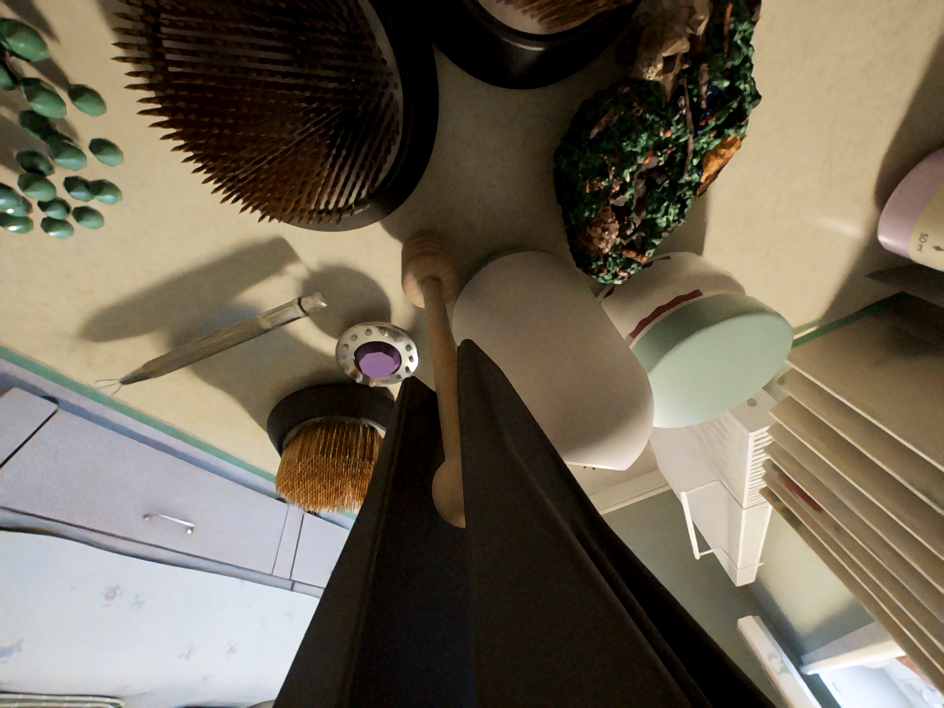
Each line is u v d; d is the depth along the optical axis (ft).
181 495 3.719
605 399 0.275
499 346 0.338
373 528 0.167
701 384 0.447
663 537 5.656
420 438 0.216
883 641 1.753
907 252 0.503
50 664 2.441
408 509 0.183
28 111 0.289
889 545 0.831
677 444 3.126
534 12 0.258
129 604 2.902
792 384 0.832
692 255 0.474
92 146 0.306
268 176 0.287
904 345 0.642
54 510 2.849
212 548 3.743
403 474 0.191
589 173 0.312
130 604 2.907
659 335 0.415
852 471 0.784
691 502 3.897
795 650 4.061
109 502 3.175
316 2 0.243
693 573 5.196
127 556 3.133
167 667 2.965
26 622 2.394
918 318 0.641
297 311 0.442
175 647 3.029
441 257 0.368
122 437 3.496
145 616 2.954
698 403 0.475
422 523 0.187
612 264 0.350
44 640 2.432
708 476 2.669
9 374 3.108
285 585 4.253
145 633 2.906
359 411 0.564
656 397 0.451
